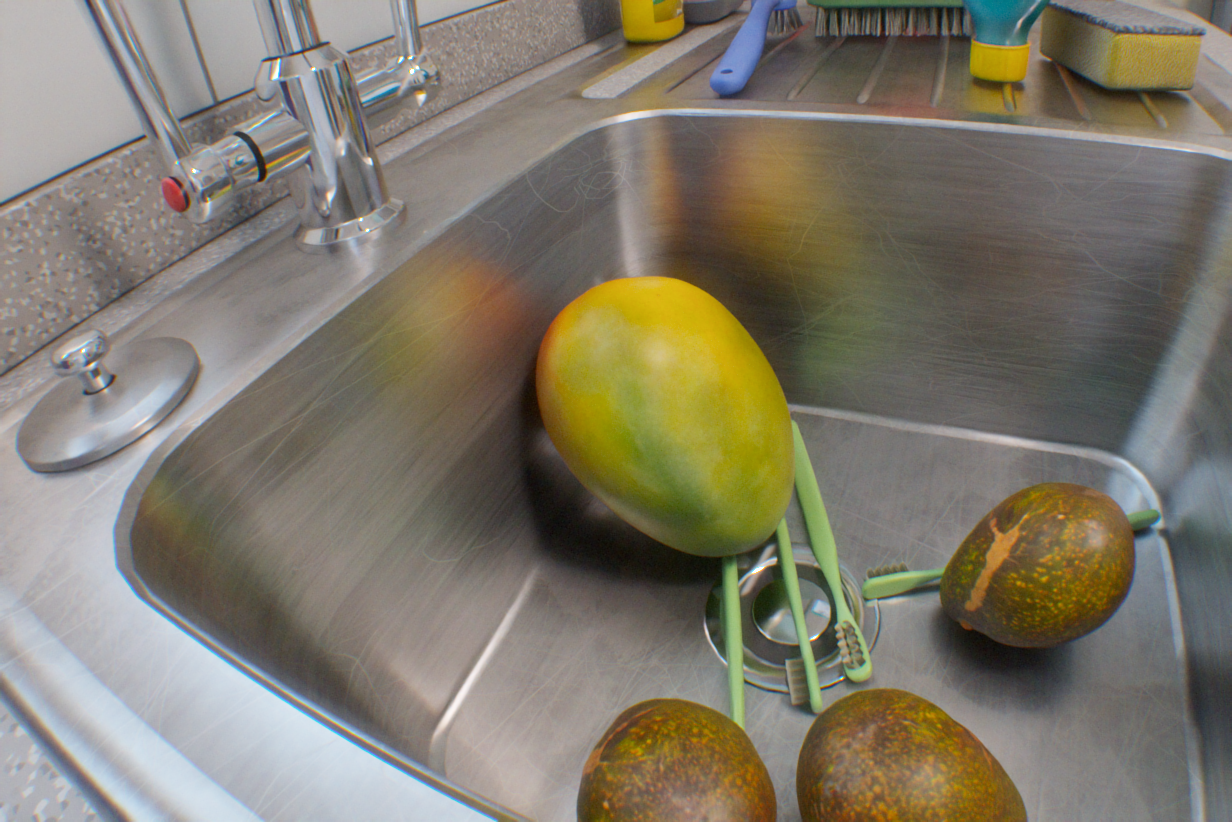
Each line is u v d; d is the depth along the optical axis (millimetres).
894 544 359
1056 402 390
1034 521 266
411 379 271
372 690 248
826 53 506
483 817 90
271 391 208
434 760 272
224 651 117
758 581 348
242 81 321
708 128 390
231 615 180
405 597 271
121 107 262
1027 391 394
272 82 236
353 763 97
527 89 471
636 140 402
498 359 326
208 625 162
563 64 552
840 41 548
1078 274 348
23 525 144
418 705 276
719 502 302
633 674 308
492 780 266
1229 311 300
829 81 443
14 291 219
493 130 396
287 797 91
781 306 431
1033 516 269
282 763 96
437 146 382
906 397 429
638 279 334
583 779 214
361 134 267
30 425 172
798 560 357
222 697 106
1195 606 279
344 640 237
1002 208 348
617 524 391
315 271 258
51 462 160
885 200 372
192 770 93
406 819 89
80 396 181
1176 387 339
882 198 372
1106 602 246
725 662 309
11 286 218
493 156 353
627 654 318
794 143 376
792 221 400
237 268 270
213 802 89
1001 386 399
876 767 193
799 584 341
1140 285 337
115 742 95
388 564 261
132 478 160
